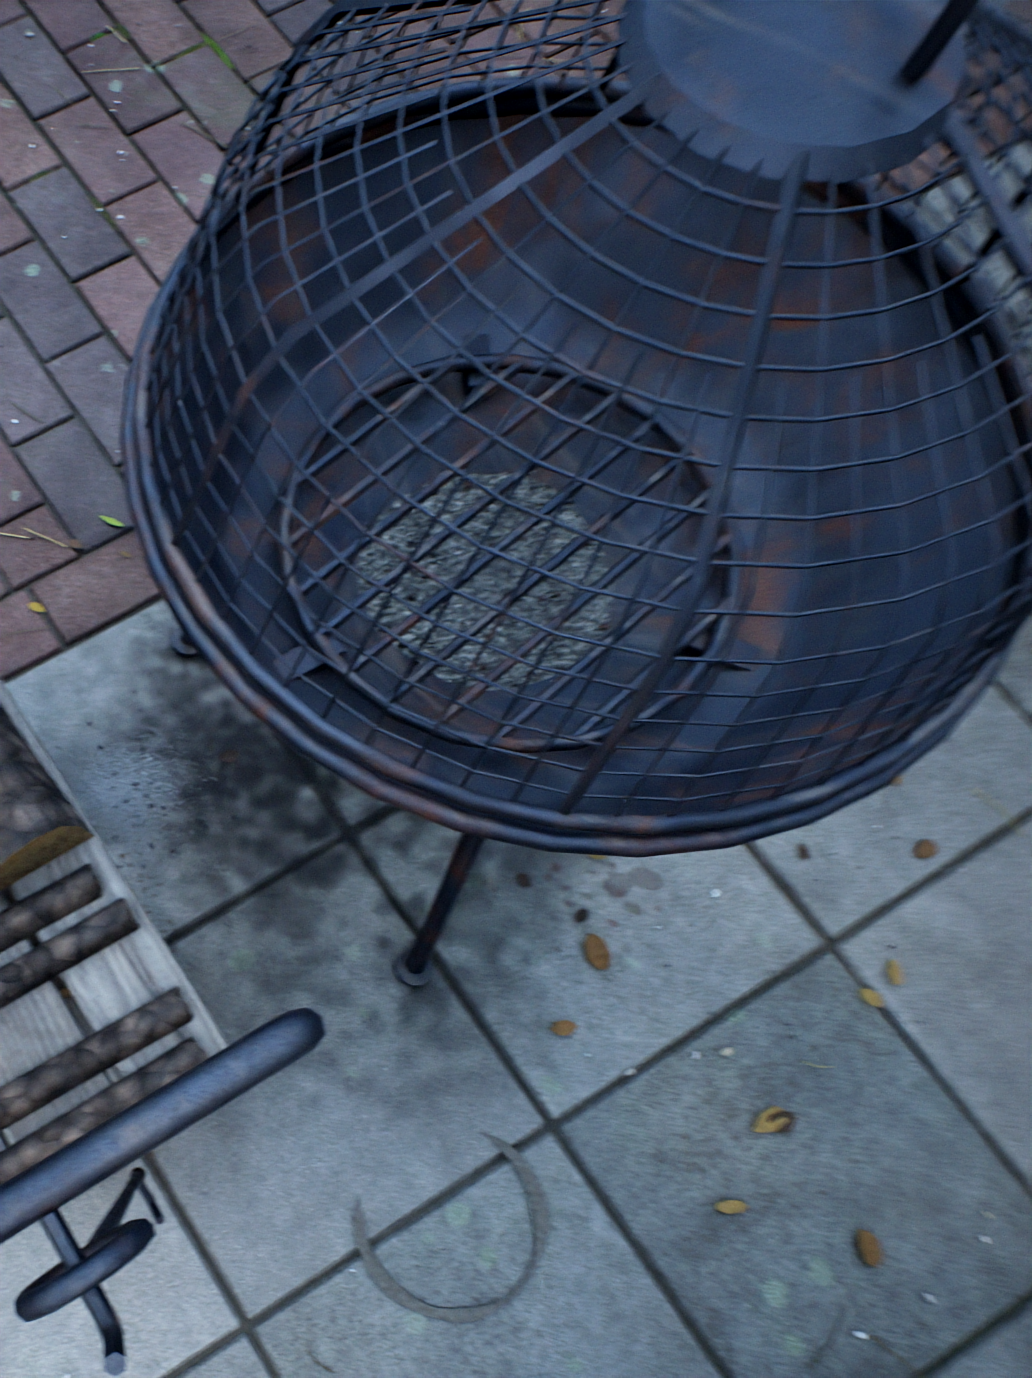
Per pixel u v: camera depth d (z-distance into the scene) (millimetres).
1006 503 550
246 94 1251
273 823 985
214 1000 937
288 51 1271
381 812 994
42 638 1042
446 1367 851
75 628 1045
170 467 599
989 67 363
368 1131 904
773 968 943
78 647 1040
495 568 706
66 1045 526
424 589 703
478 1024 936
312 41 453
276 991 939
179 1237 880
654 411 361
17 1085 512
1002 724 1009
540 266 689
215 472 659
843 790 480
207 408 639
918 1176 890
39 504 1091
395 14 1295
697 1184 890
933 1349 851
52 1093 511
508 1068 925
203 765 1003
